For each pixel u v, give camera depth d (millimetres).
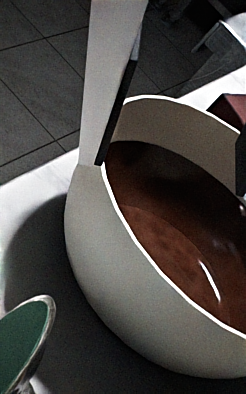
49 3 2506
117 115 168
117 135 456
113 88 160
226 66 785
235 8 2841
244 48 769
